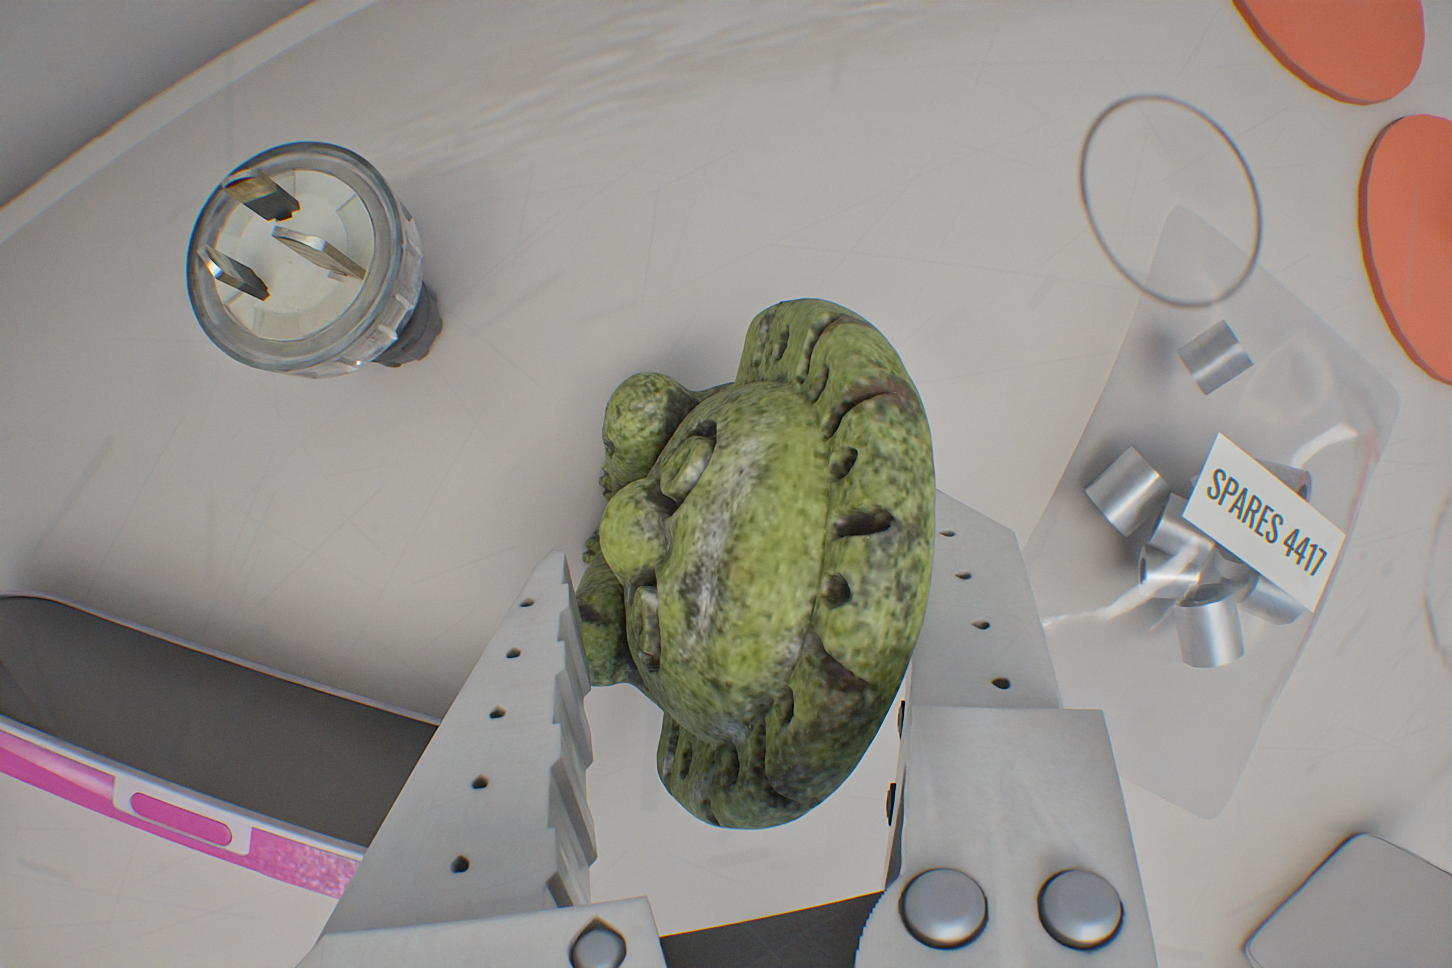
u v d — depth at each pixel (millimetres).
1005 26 195
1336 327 210
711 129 189
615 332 190
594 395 191
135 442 180
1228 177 204
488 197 185
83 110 173
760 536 88
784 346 109
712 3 187
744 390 104
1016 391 200
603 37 185
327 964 53
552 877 66
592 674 138
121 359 178
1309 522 166
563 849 72
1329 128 207
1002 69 195
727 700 93
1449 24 210
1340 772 219
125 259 176
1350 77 202
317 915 191
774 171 191
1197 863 215
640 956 53
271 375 183
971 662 83
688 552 96
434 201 184
